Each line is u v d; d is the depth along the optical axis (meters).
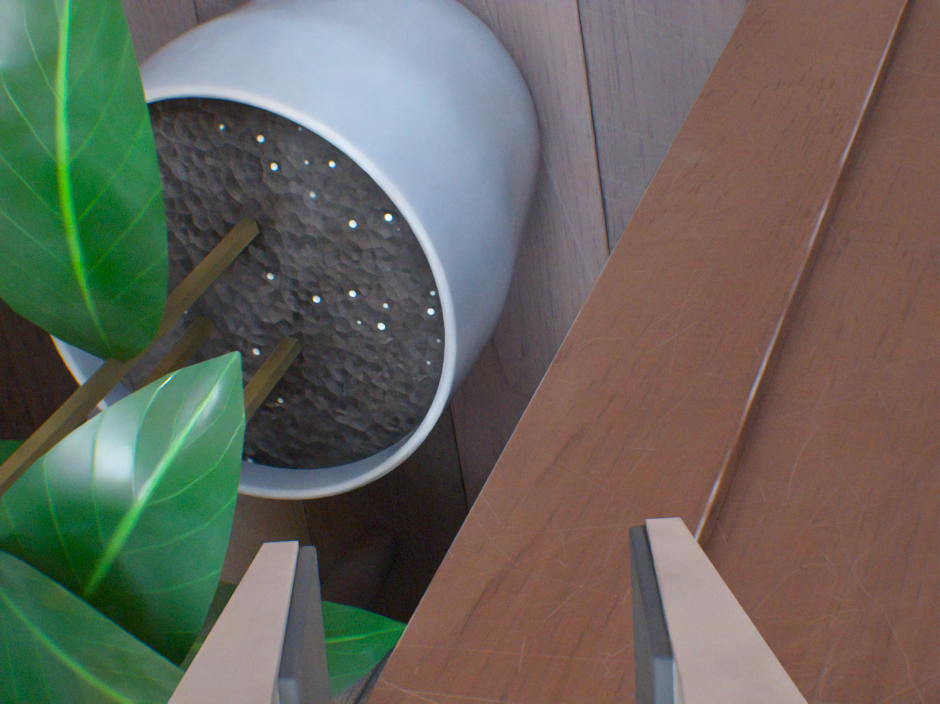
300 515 1.516
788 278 0.708
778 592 0.573
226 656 0.218
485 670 0.549
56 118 0.917
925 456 0.619
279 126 1.104
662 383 0.661
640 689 0.240
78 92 0.909
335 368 1.167
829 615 0.561
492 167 1.163
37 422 1.468
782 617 0.563
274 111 1.074
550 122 1.292
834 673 0.540
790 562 0.584
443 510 1.473
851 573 0.575
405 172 1.089
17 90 0.916
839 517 0.599
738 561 0.588
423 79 1.145
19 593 0.863
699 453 0.623
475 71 1.205
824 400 0.654
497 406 1.413
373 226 1.115
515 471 0.630
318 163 1.106
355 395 1.175
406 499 1.478
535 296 1.359
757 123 0.821
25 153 0.925
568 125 1.289
